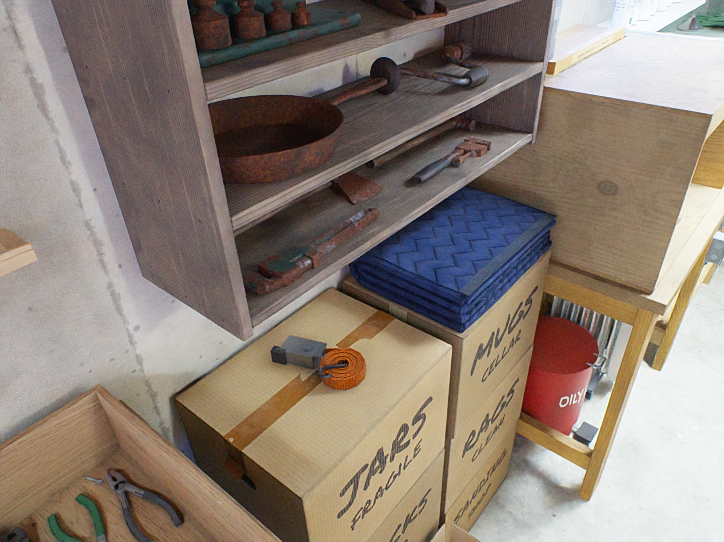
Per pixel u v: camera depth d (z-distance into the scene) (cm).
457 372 120.0
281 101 90.5
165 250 79.1
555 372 187.5
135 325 92.8
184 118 59.4
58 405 86.9
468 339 116.1
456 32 129.6
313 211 100.8
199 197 65.3
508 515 185.3
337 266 87.2
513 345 144.4
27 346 79.7
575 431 212.7
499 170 151.9
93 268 83.3
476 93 103.3
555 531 180.3
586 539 177.8
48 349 82.3
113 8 58.5
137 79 62.0
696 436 209.1
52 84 70.2
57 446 82.9
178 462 73.4
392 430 103.2
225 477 105.7
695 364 239.9
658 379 233.4
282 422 97.4
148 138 66.8
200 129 58.9
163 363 100.4
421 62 123.1
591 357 192.5
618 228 137.3
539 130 138.9
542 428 192.1
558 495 190.8
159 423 104.9
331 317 121.0
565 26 184.0
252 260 87.9
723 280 288.9
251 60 65.0
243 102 90.2
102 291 85.8
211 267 71.9
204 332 105.6
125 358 93.6
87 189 78.3
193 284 78.3
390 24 79.6
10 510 80.5
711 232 163.3
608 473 197.2
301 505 86.4
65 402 87.7
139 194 76.0
